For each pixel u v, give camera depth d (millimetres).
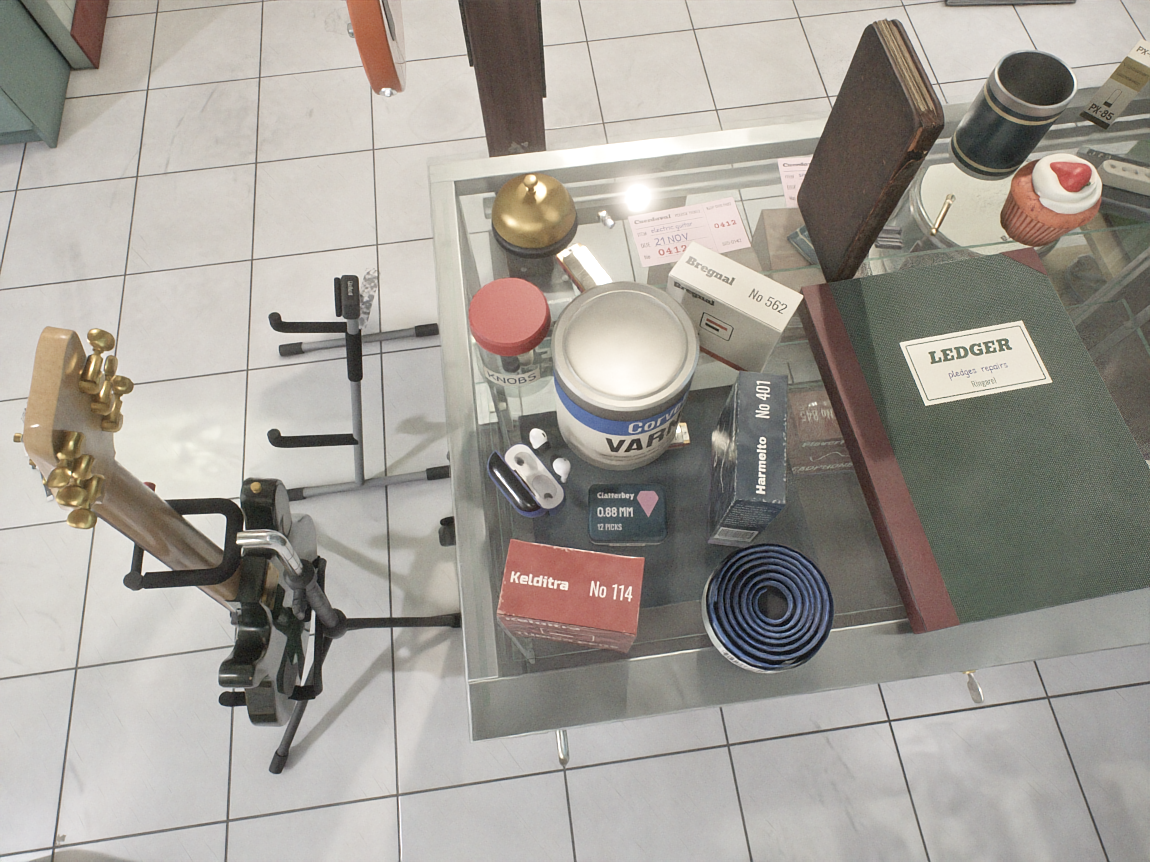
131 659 1421
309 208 1839
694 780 1323
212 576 731
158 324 1713
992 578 543
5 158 1917
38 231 1823
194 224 1825
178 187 1871
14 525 1529
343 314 1212
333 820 1307
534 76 1223
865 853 1275
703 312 595
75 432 445
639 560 466
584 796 1316
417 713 1374
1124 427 588
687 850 1281
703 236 696
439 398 1628
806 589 524
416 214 1827
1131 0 2081
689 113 1945
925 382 606
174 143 1929
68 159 1913
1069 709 1360
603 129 1926
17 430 1613
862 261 637
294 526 1092
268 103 1979
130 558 1498
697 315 603
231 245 1798
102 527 1524
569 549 470
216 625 1443
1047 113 637
